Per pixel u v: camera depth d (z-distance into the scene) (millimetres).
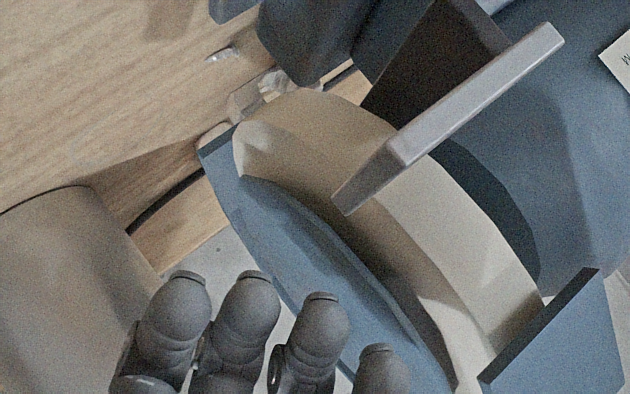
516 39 185
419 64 133
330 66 274
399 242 138
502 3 196
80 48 196
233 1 223
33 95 201
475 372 150
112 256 288
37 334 257
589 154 167
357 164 139
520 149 171
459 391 172
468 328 136
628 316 560
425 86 137
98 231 291
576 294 126
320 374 124
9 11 156
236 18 263
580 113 168
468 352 146
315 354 120
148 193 418
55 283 264
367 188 103
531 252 183
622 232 178
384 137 143
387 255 150
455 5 112
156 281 307
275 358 132
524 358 121
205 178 487
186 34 242
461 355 151
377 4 227
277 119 162
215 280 486
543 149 169
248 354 125
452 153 185
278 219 179
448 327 146
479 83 93
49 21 172
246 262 495
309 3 219
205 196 484
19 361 259
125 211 418
